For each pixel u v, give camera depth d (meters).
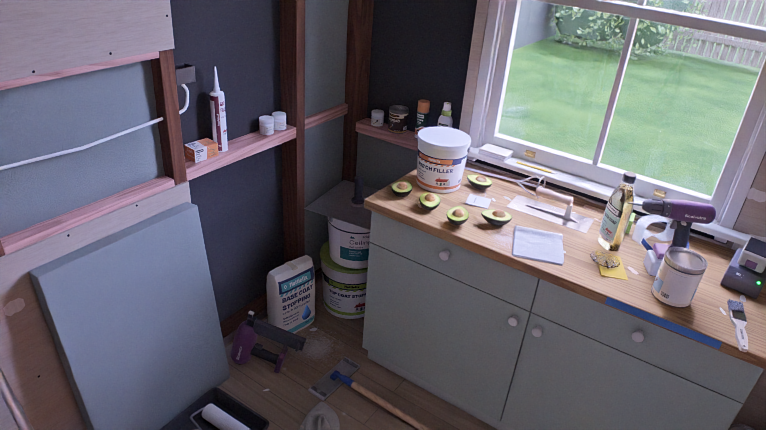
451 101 2.250
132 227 1.667
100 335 1.603
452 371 1.968
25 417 1.111
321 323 2.471
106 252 1.566
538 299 1.641
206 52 1.830
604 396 1.633
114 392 1.687
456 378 1.969
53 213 1.513
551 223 1.798
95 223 1.580
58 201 1.511
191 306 1.878
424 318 1.947
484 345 1.833
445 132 1.945
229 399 1.985
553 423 1.788
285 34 2.067
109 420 1.695
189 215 1.788
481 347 1.844
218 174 2.067
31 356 1.538
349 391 2.134
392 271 1.951
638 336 1.464
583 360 1.629
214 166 1.917
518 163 2.040
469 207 1.855
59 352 1.553
